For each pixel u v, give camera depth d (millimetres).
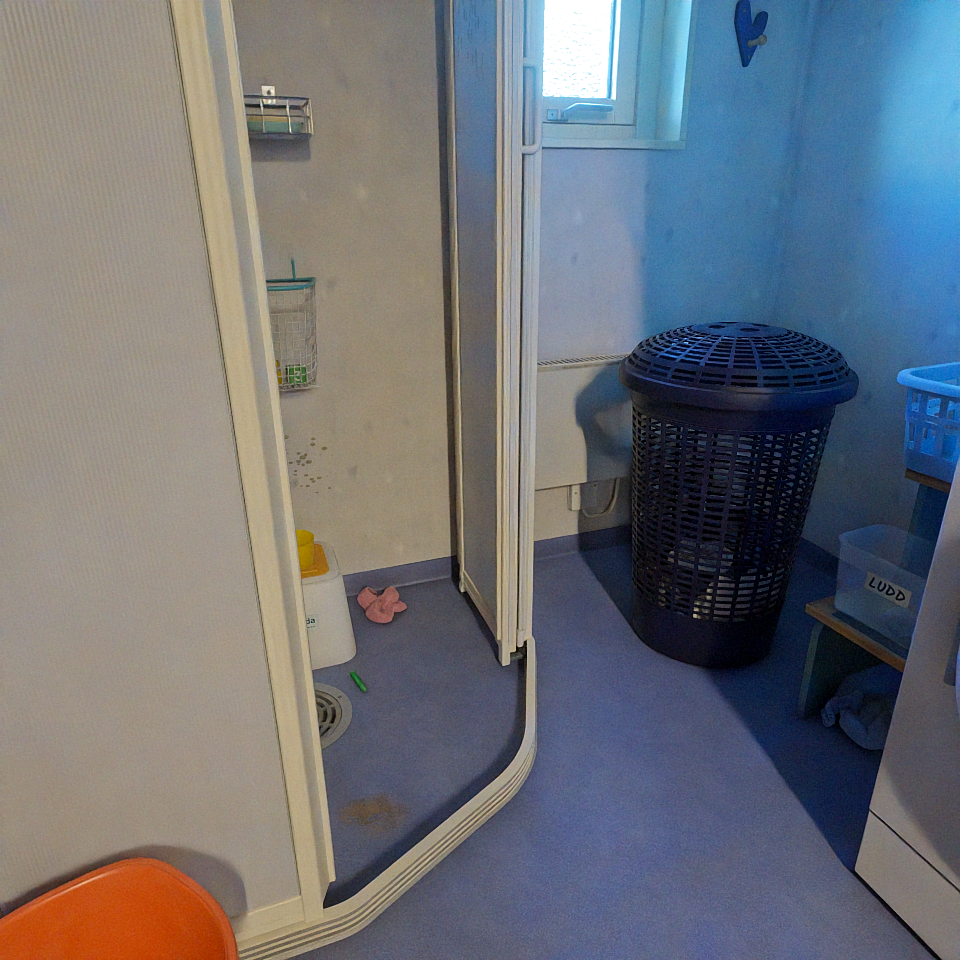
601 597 1706
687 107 1586
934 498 1225
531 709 1273
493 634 1480
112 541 657
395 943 911
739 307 1837
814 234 1704
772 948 902
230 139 599
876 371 1592
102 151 552
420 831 1078
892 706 1245
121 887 732
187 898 709
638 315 1740
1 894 742
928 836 863
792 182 1746
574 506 1841
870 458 1638
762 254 1805
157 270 593
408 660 1487
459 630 1584
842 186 1612
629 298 1715
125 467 638
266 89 1301
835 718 1267
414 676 1437
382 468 1643
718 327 1472
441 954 897
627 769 1186
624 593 1722
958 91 1344
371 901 939
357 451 1607
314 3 1283
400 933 924
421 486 1695
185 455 653
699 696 1360
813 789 1144
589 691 1376
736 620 1456
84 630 676
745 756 1212
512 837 1064
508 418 1243
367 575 1724
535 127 1095
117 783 744
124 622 687
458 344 1461
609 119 1646
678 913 946
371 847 1052
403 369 1578
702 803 1118
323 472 1596
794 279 1781
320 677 1443
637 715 1311
